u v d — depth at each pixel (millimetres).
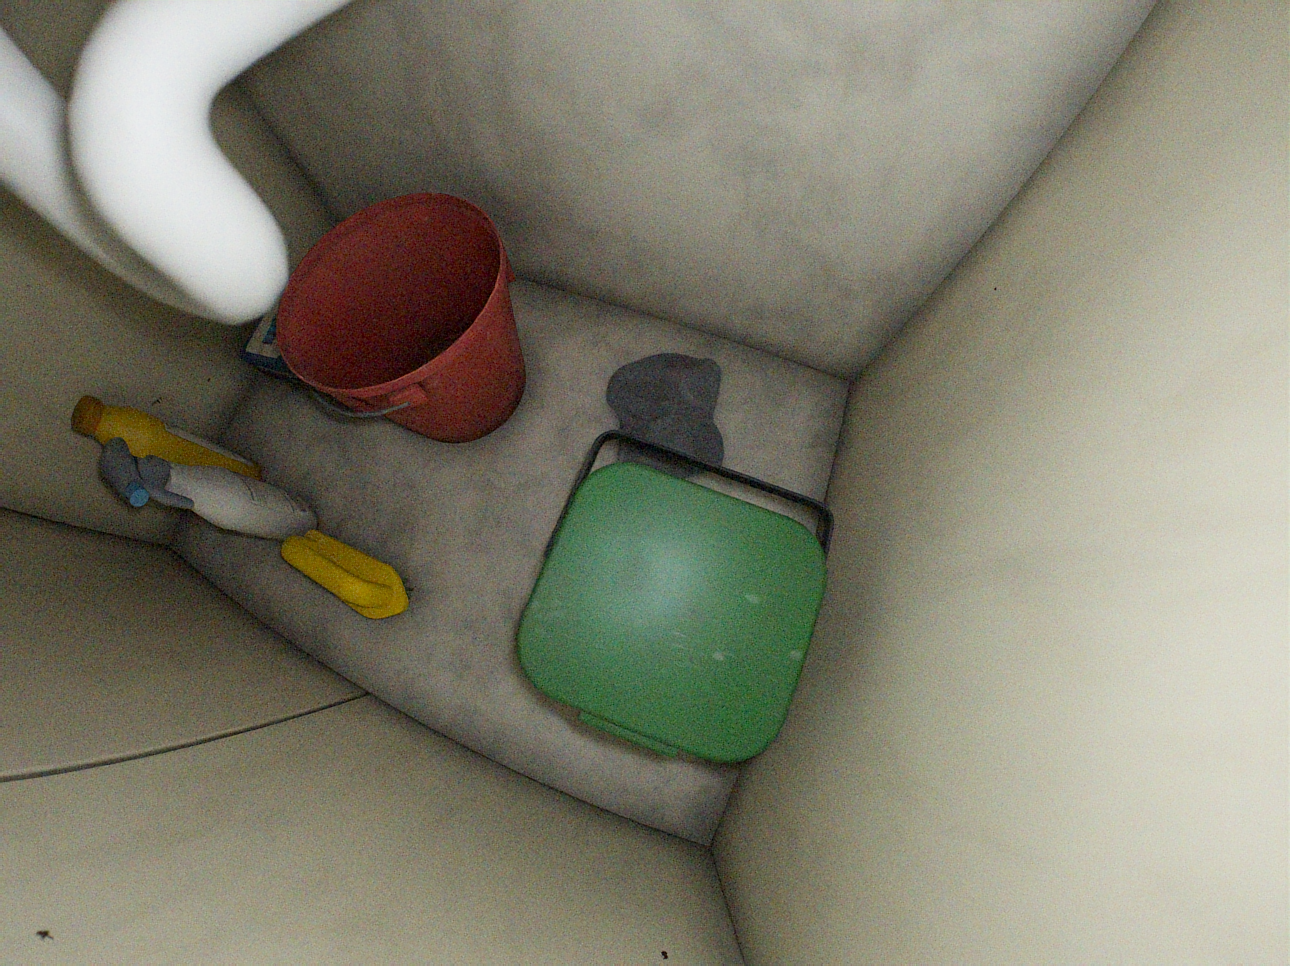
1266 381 67
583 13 244
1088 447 145
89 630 232
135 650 255
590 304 578
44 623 195
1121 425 129
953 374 284
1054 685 124
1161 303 114
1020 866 97
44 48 149
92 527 373
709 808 388
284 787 227
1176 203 105
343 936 141
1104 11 113
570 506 299
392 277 455
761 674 259
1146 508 109
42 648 175
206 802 173
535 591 281
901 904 136
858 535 361
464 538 485
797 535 286
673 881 300
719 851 348
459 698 431
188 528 499
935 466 274
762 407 522
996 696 151
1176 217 105
